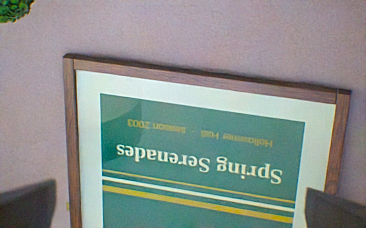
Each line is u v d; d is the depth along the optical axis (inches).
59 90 54.22
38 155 57.44
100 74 51.98
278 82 48.53
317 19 46.43
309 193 9.19
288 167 51.07
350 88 47.85
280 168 51.28
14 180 59.25
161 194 55.10
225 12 47.94
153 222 56.48
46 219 8.88
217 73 49.69
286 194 52.07
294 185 51.57
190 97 50.78
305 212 9.43
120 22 50.37
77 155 55.25
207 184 53.56
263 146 50.88
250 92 48.85
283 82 48.56
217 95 50.14
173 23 49.31
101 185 56.30
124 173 55.20
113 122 53.46
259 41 48.17
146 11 49.47
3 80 55.22
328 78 47.96
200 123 51.47
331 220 8.23
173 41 49.89
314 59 47.66
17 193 8.12
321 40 46.96
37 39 52.81
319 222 8.66
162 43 50.19
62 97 54.42
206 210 54.60
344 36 46.43
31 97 55.19
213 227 55.11
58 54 52.88
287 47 47.81
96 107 53.30
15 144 57.59
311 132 49.39
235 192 53.19
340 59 47.17
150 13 49.45
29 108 55.69
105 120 53.58
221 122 50.97
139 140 53.52
